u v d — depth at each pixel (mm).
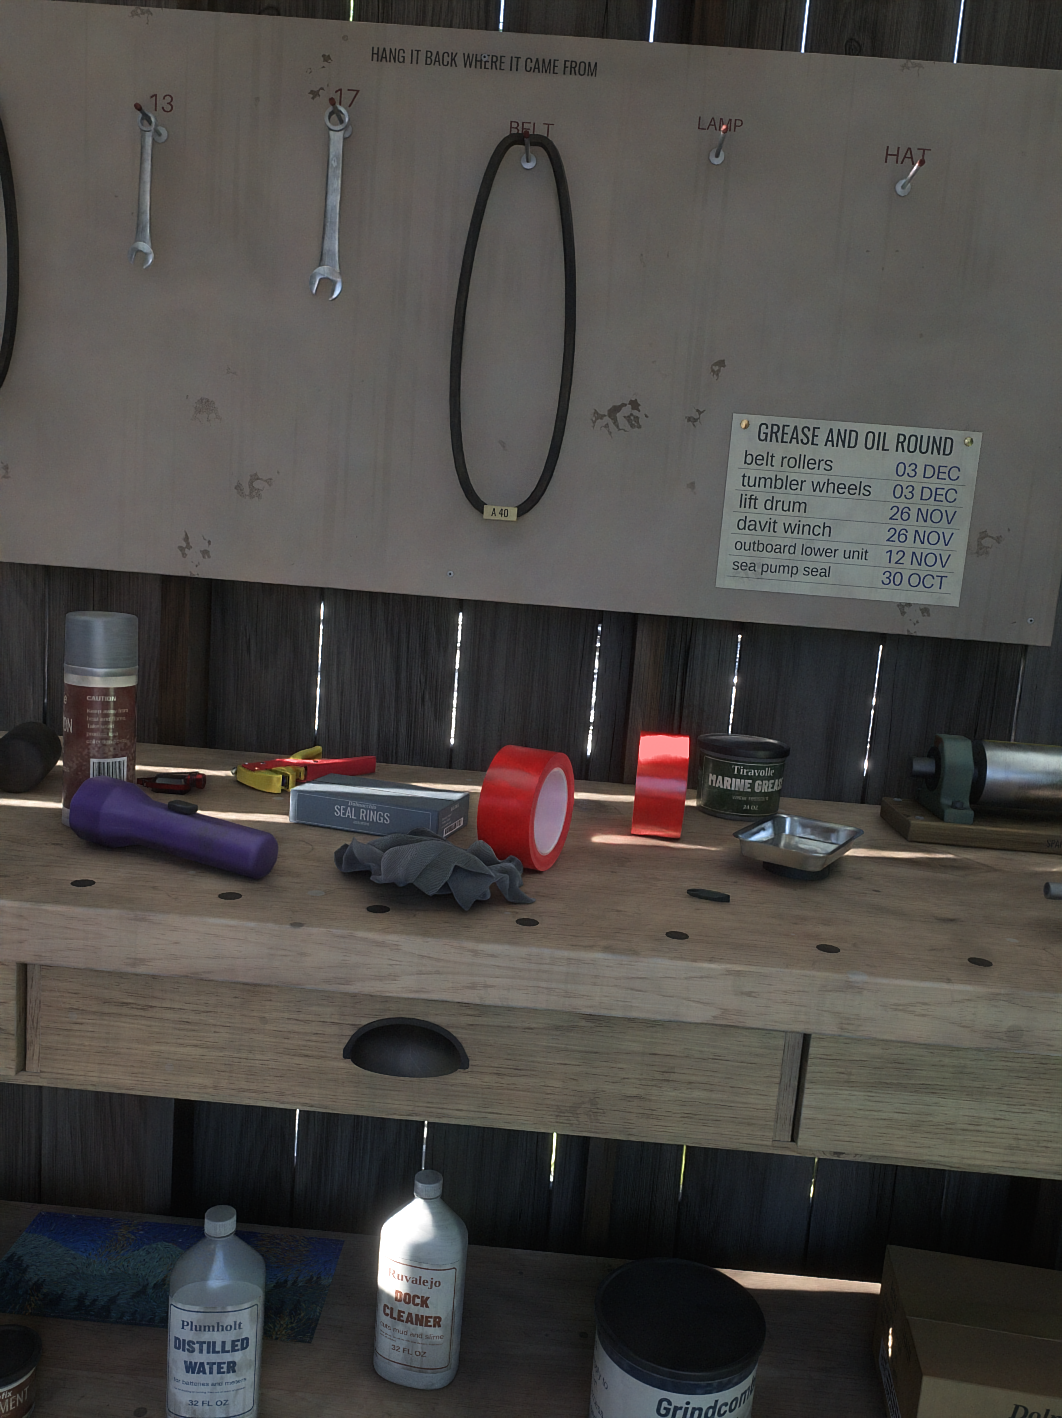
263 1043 931
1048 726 1522
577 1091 927
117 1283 1382
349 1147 1653
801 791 1548
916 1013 848
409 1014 922
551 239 1350
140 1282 1387
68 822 1066
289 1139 1655
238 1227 1510
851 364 1359
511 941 860
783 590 1401
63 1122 1664
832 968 857
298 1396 1228
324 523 1411
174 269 1371
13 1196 1685
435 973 857
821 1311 1435
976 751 1310
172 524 1418
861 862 1166
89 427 1404
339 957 858
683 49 1312
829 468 1377
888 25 1397
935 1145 923
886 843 1254
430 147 1339
